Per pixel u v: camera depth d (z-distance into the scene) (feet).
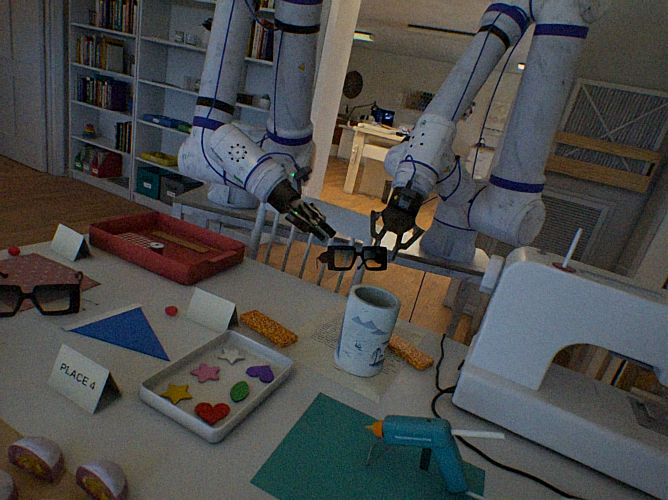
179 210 4.809
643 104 7.314
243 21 3.533
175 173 12.264
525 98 3.844
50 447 1.463
